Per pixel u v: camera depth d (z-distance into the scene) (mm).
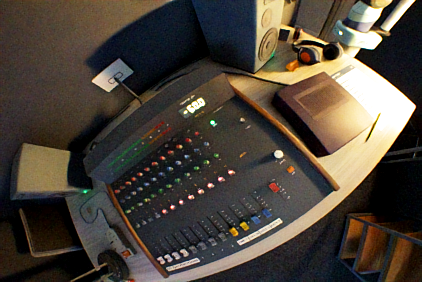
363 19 281
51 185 309
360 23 305
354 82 339
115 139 321
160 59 456
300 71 402
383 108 290
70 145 510
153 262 273
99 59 317
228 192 296
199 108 342
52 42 186
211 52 439
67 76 290
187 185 322
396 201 634
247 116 334
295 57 423
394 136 261
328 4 629
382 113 289
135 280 327
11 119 235
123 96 509
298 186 263
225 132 336
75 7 154
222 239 258
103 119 538
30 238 288
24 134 302
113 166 343
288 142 294
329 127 271
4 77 154
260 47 315
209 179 314
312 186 255
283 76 412
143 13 263
